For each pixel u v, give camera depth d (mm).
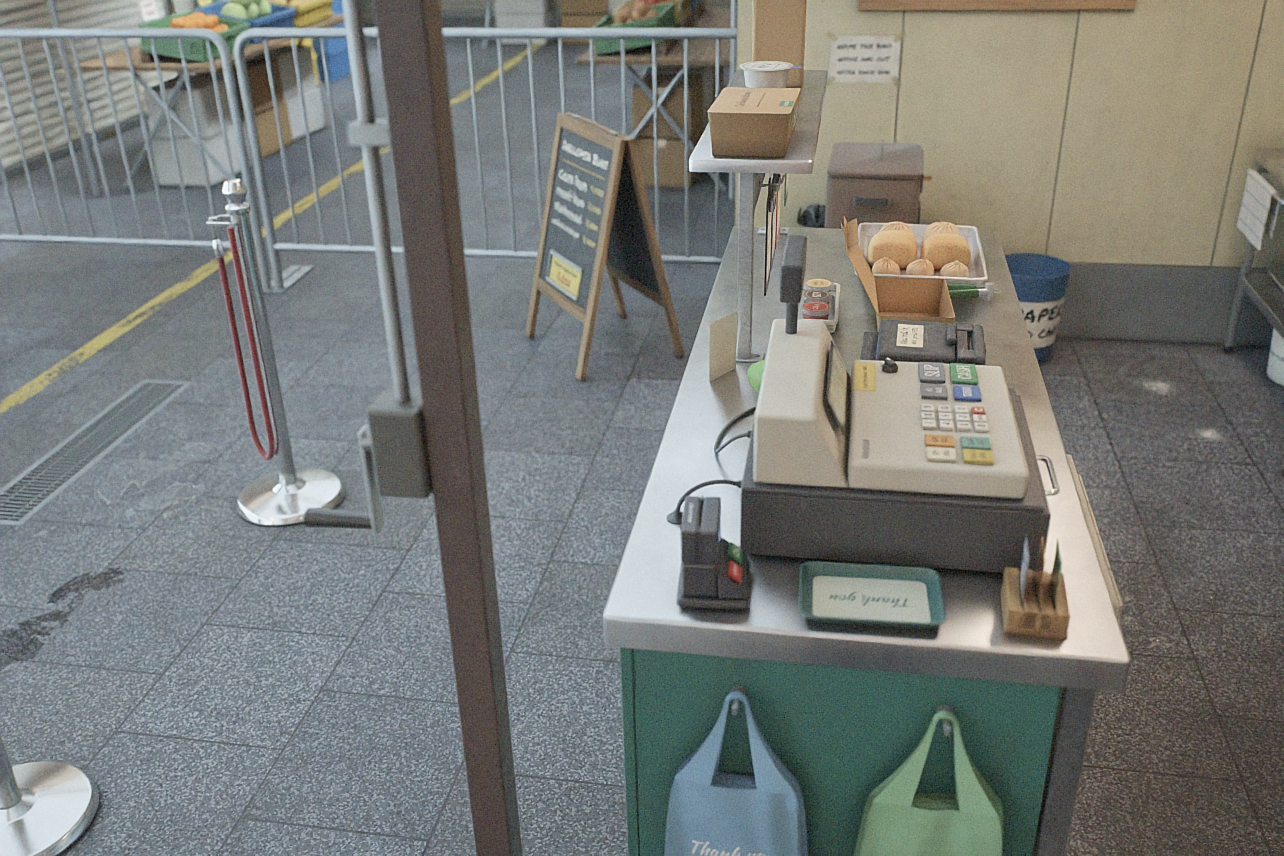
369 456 1344
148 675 2791
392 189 6564
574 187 4218
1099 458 3612
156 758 2537
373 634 2911
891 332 1884
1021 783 1455
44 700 2719
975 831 1452
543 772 2469
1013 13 3974
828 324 2213
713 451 1819
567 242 4278
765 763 1475
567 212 4272
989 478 1452
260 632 2930
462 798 2409
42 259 5615
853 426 1566
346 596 3060
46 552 3288
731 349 2070
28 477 3681
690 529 1411
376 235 1213
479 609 1391
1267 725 2539
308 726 2616
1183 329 4360
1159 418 3840
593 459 3690
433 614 2979
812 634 1405
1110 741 2508
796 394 1518
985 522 1469
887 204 3786
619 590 1494
